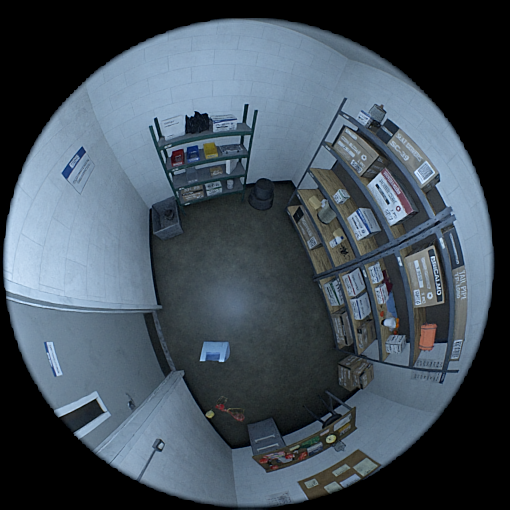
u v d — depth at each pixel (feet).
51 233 0.696
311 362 5.410
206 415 3.719
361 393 4.215
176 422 2.090
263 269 6.446
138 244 4.691
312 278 6.617
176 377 3.965
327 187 4.249
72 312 1.249
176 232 6.144
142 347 3.522
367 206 3.852
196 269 6.078
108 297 2.369
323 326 5.991
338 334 5.269
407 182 1.888
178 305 5.535
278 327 5.786
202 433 2.595
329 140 4.027
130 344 2.984
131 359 2.673
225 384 4.747
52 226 0.704
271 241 6.893
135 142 2.715
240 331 5.567
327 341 5.785
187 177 5.047
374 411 2.265
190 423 2.591
